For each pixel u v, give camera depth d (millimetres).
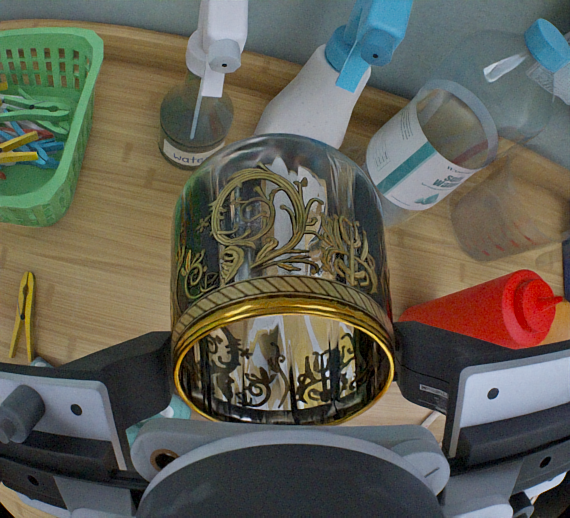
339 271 134
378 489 57
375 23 219
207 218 153
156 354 146
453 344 138
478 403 93
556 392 94
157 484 66
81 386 92
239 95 461
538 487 100
